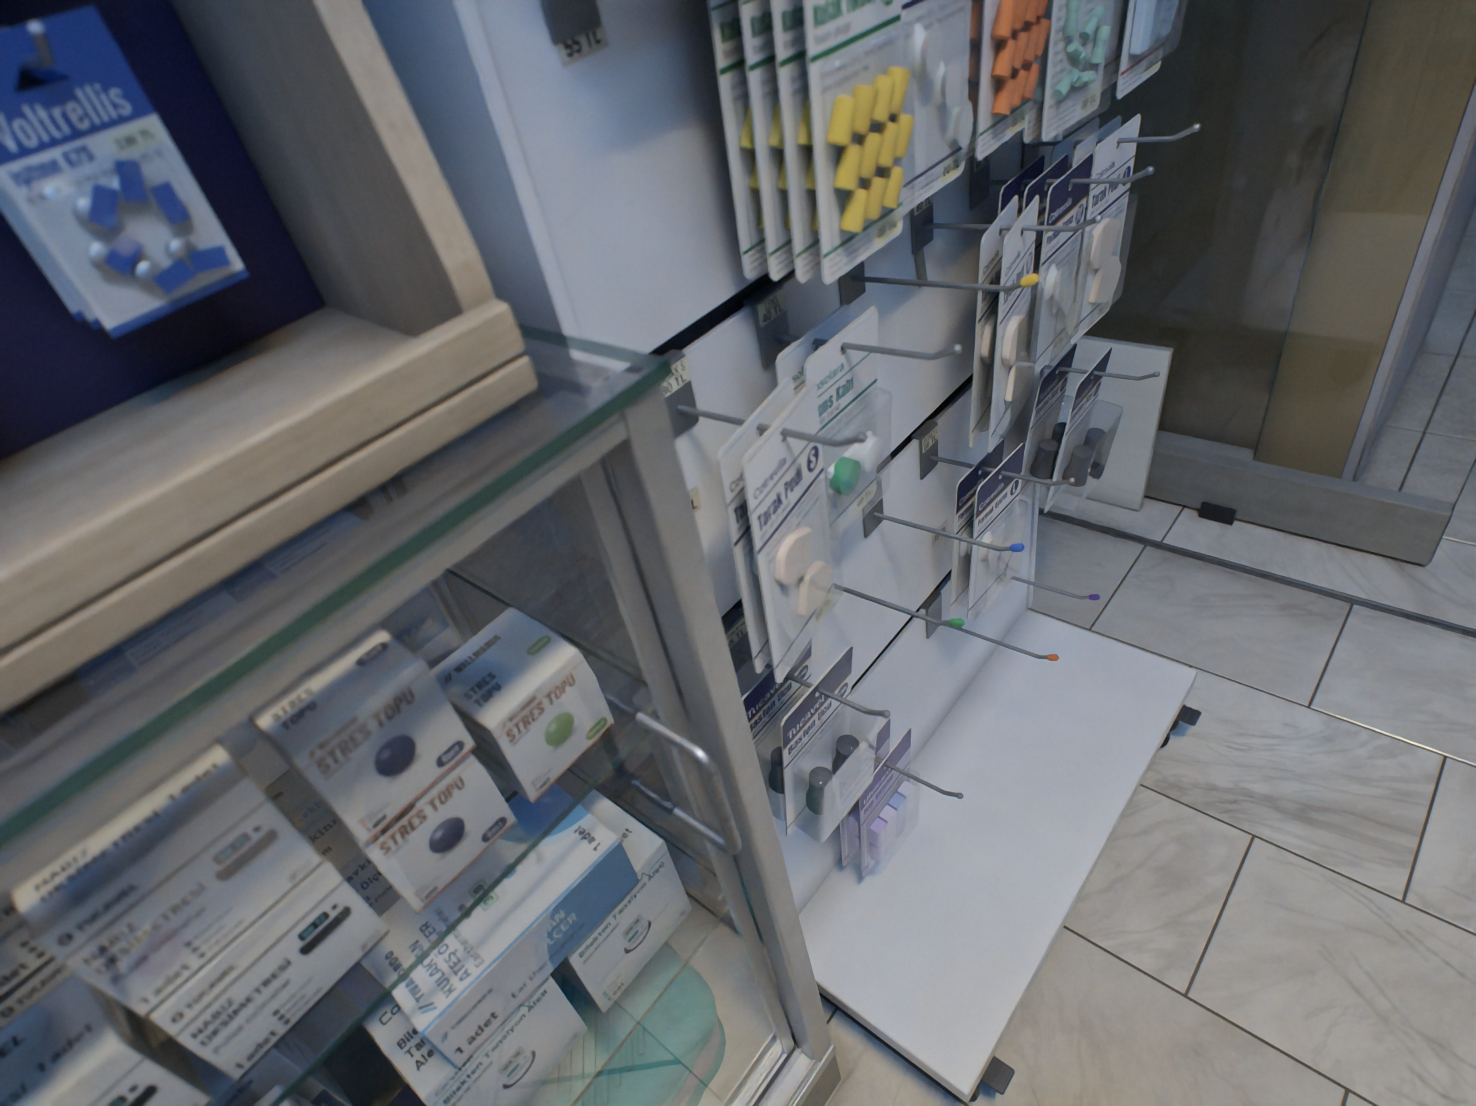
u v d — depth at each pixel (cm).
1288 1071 84.6
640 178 46.6
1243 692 118.7
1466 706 110.4
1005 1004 84.1
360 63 30.4
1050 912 90.1
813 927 94.0
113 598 28.1
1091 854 94.0
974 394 70.8
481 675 49.7
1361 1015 86.9
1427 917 92.6
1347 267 120.0
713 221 51.8
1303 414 135.4
